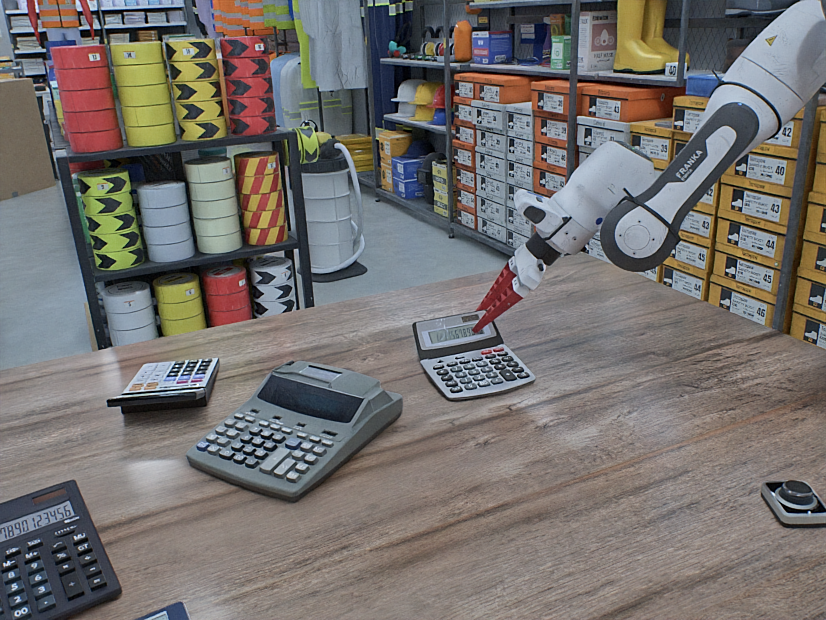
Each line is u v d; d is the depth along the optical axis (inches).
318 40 220.04
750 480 34.69
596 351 48.38
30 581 29.26
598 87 124.15
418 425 40.68
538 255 45.34
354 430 37.70
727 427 39.08
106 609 28.83
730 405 41.18
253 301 84.91
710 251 107.17
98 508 34.93
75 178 93.47
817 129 90.03
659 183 39.14
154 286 78.83
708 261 107.68
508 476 35.85
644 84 124.50
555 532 31.87
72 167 97.55
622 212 39.74
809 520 31.15
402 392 44.32
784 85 38.15
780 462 35.92
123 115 72.16
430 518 33.14
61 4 330.44
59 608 28.24
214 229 77.85
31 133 249.85
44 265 172.44
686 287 112.53
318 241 152.16
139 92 70.62
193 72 72.15
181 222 76.19
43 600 28.38
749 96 38.43
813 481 34.40
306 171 146.95
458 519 32.98
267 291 82.84
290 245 81.25
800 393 42.08
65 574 29.80
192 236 78.66
